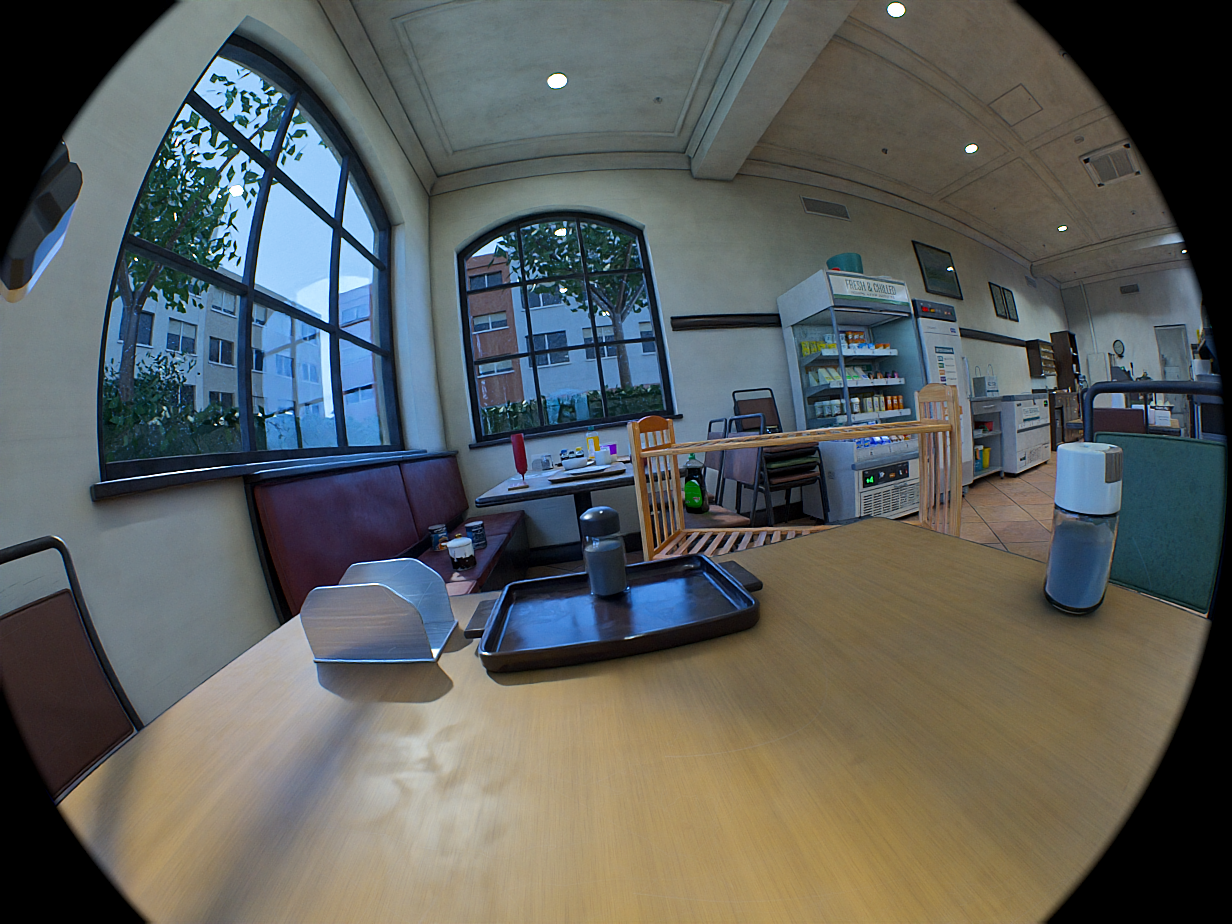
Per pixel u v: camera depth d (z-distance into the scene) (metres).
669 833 0.096
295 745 0.134
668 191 2.465
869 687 0.142
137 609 0.315
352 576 0.290
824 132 1.842
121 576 0.292
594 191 2.429
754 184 2.496
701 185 2.474
